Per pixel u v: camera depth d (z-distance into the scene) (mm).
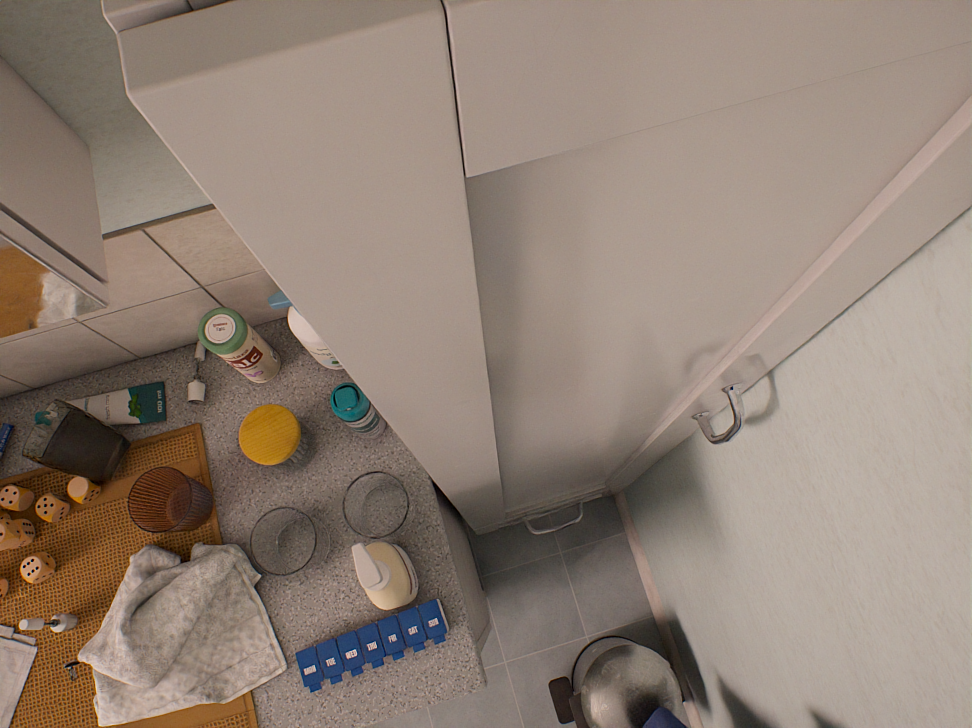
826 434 660
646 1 171
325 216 219
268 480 969
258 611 918
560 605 1731
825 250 422
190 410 999
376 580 768
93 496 957
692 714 1602
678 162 268
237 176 188
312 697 892
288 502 960
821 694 850
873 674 702
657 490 1381
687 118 241
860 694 744
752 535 931
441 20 158
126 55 155
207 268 844
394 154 199
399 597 827
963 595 523
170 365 1018
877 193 358
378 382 386
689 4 176
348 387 844
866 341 555
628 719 1395
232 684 892
